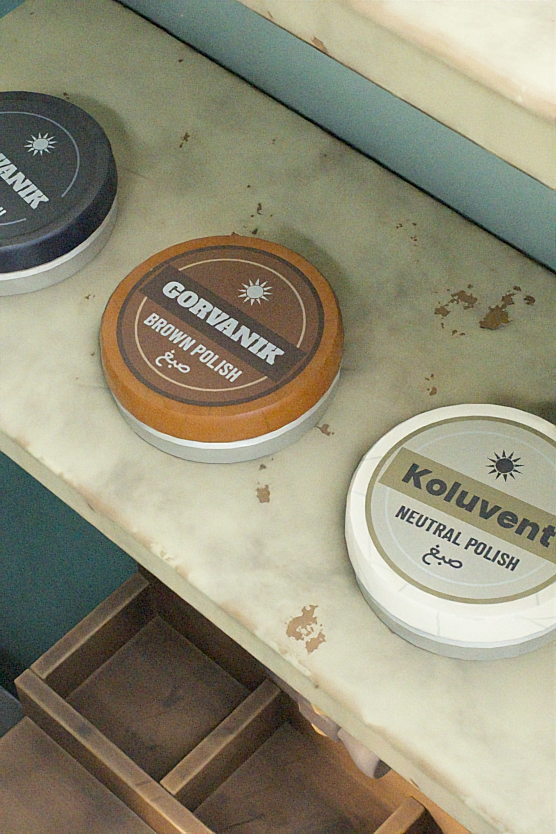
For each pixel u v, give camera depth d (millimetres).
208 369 695
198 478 702
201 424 683
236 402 685
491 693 641
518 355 729
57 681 1277
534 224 756
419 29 385
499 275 755
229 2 816
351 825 1231
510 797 617
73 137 774
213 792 1249
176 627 1322
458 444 668
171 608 1305
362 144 810
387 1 390
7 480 1454
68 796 1255
